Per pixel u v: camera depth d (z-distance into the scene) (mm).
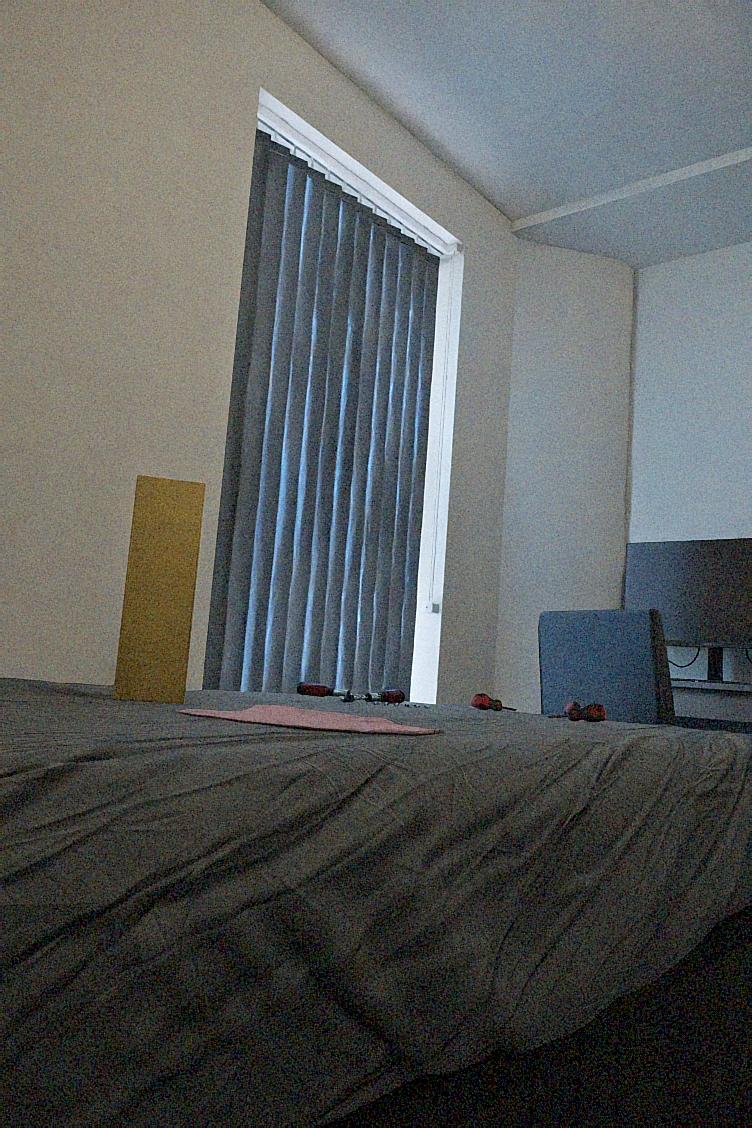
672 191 2856
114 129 1878
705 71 2356
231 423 2202
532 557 3110
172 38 2005
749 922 1340
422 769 699
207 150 2078
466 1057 689
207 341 2065
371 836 603
